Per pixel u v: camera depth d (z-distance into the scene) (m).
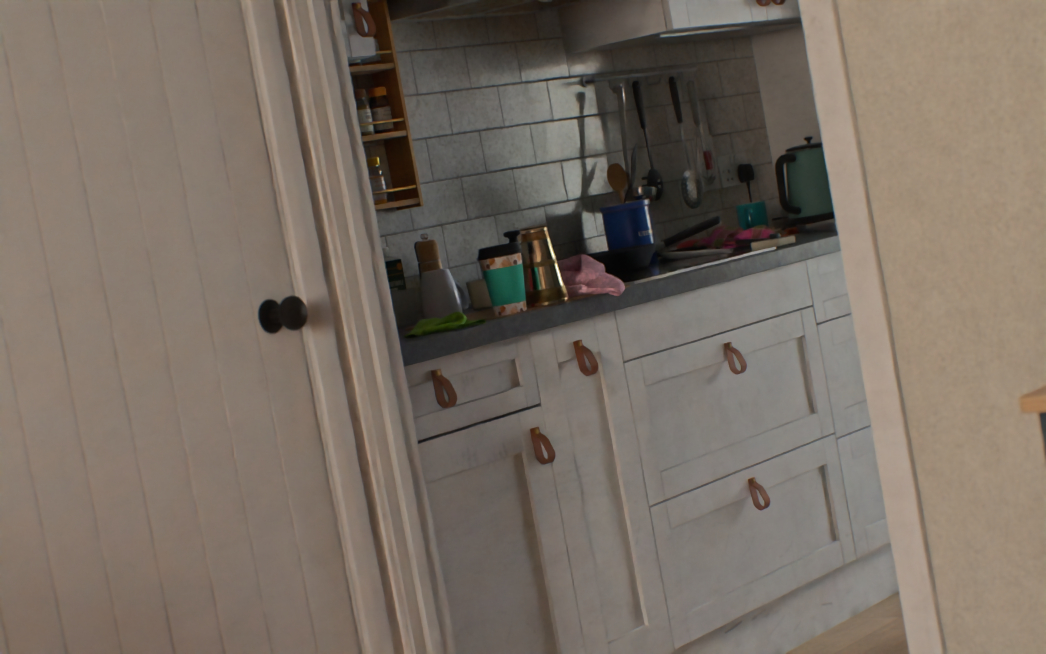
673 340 4.727
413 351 3.990
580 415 4.451
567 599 4.340
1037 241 2.871
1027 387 2.911
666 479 4.653
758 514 4.940
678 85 5.902
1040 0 2.817
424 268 4.772
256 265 3.441
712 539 4.783
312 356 3.512
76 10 3.202
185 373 3.299
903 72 2.945
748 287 4.987
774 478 4.992
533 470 4.296
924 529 3.029
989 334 2.931
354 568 3.531
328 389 3.520
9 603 2.999
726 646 4.887
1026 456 2.928
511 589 4.219
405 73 5.012
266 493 3.407
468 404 4.160
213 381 3.342
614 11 5.405
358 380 3.591
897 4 2.934
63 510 3.089
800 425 5.105
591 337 4.493
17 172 3.086
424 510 3.678
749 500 4.916
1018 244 2.887
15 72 3.101
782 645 5.071
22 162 3.095
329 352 3.528
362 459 3.585
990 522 2.974
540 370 4.347
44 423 3.078
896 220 2.985
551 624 4.306
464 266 5.108
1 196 3.059
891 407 3.019
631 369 4.592
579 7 5.463
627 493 4.536
